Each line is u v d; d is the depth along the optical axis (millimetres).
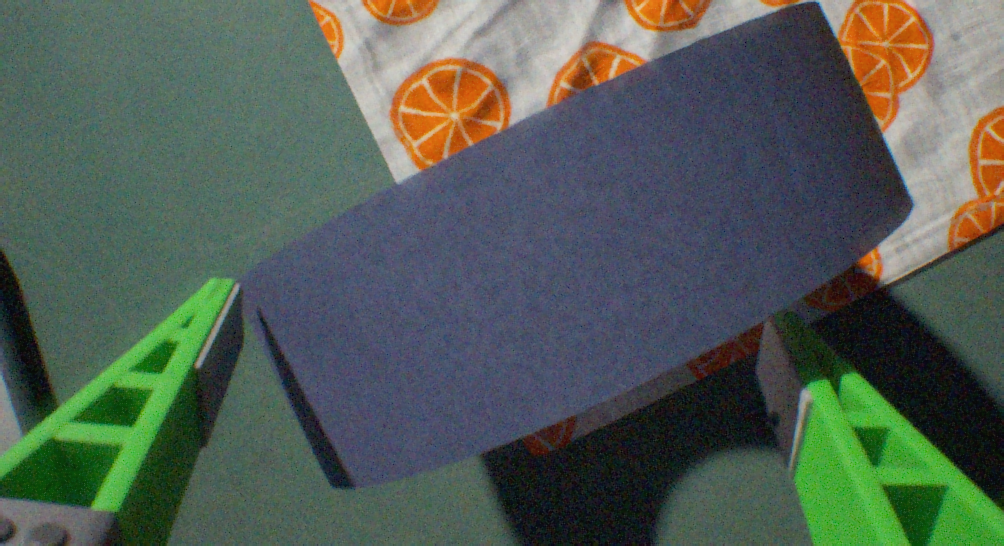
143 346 153
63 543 112
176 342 156
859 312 265
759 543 267
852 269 263
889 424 145
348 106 267
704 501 267
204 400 154
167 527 139
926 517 134
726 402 266
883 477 133
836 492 138
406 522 269
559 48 264
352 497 270
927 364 265
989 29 260
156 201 269
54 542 111
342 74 266
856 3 261
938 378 265
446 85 265
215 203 268
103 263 270
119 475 124
